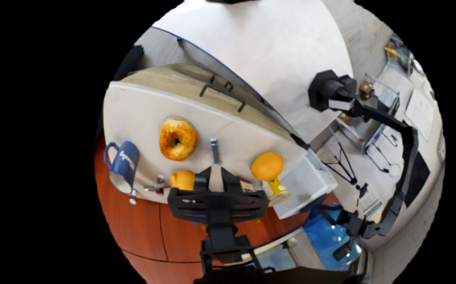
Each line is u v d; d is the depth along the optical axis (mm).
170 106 132
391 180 1120
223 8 68
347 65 324
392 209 134
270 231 572
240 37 170
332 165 2055
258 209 167
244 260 482
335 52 266
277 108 399
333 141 2116
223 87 441
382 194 1205
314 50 253
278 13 123
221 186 366
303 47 239
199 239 314
